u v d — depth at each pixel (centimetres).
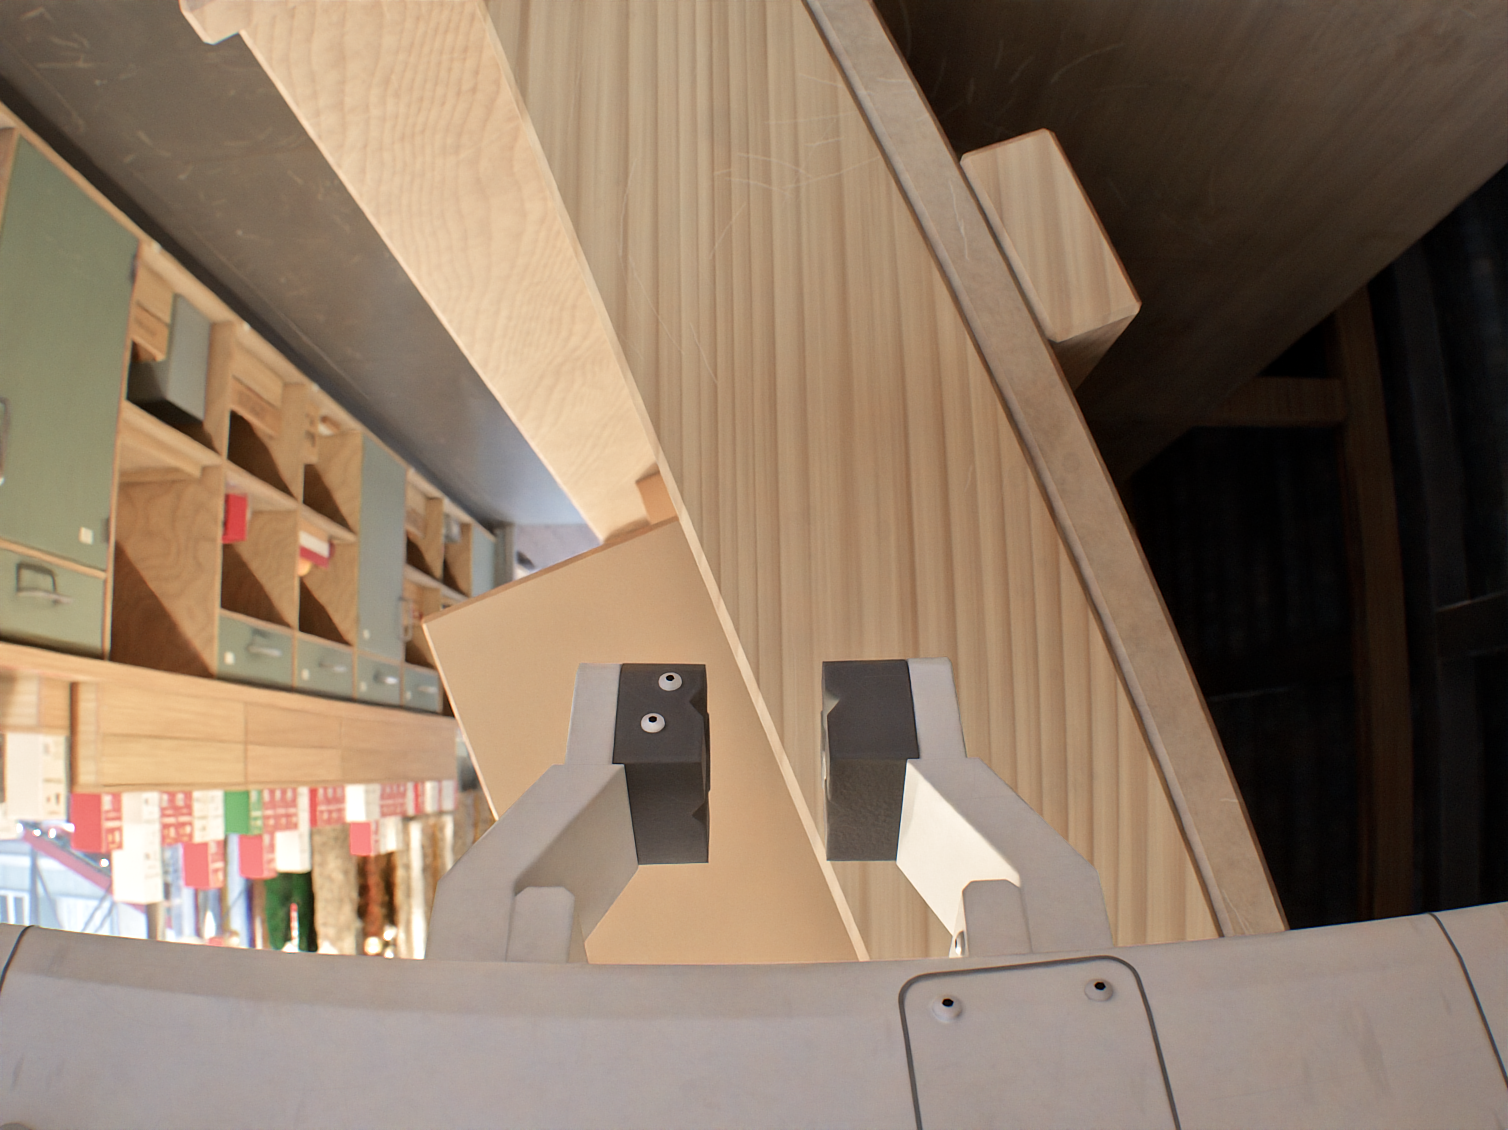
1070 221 22.6
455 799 477.1
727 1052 9.8
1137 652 21.5
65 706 205.8
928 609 21.6
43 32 162.2
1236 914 20.8
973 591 21.7
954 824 12.9
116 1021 9.8
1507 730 96.6
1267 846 154.6
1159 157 59.5
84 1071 9.4
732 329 22.3
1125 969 10.3
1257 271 74.2
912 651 21.5
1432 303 109.5
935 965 10.5
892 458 22.0
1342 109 52.8
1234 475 169.8
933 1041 9.8
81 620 204.4
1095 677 21.4
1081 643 21.5
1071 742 21.3
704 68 23.1
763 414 22.1
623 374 22.4
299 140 210.6
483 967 10.5
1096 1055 9.6
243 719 275.0
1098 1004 10.0
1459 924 10.4
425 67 34.7
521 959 11.4
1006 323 22.3
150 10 162.4
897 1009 10.1
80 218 198.6
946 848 13.2
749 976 10.5
